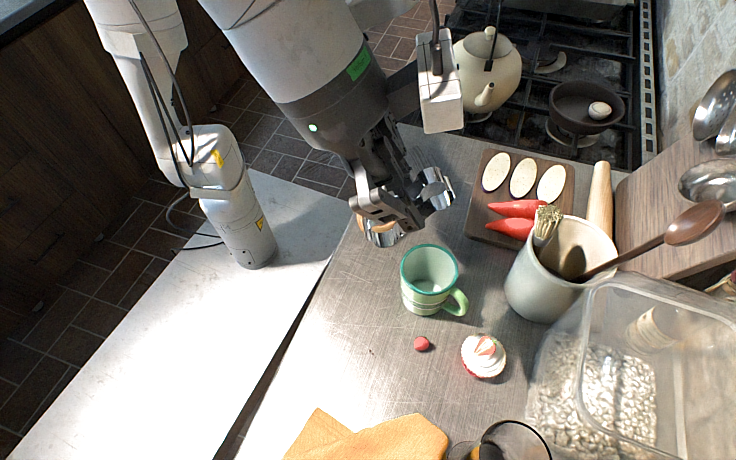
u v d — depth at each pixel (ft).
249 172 3.133
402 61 8.515
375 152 0.951
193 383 2.243
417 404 1.933
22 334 5.250
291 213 2.901
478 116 3.268
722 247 1.695
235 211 2.094
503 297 2.239
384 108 0.868
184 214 6.316
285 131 7.353
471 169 2.783
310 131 0.862
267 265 2.660
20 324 5.328
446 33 0.902
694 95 2.711
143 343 2.377
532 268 1.854
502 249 2.415
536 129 3.188
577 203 2.601
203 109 7.038
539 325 2.144
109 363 2.313
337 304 2.232
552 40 3.886
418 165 2.812
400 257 2.395
